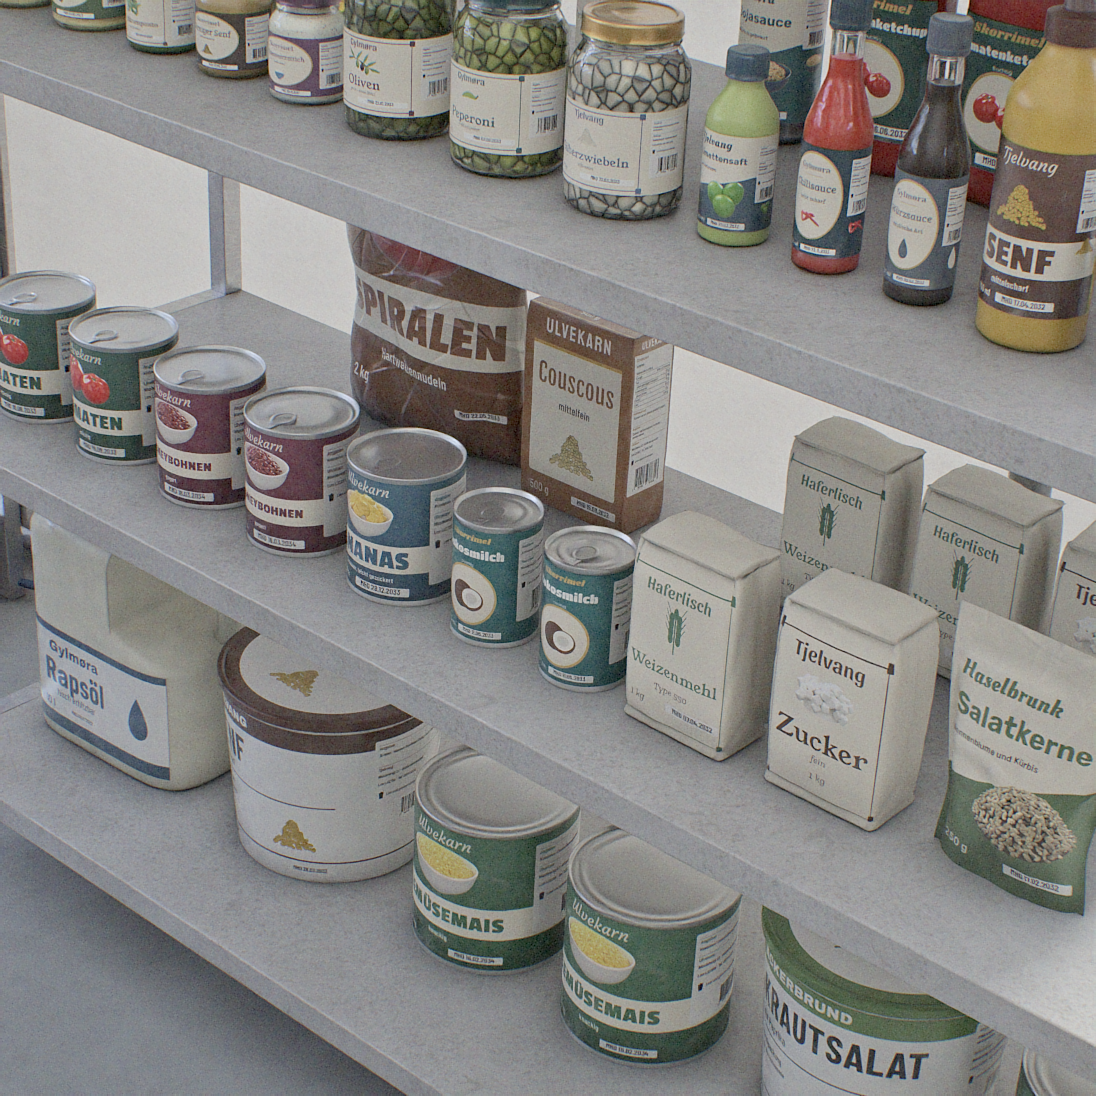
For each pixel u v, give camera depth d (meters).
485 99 1.627
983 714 1.533
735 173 1.525
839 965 1.808
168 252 2.687
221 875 2.190
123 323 2.089
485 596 1.806
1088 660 1.477
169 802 2.293
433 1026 2.010
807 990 1.802
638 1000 1.939
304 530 1.934
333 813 2.140
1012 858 1.549
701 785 1.669
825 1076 1.829
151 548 1.955
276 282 2.568
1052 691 1.500
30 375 2.133
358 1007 2.028
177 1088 2.152
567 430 2.003
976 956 1.506
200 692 2.264
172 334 2.063
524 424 2.038
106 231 2.762
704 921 1.911
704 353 1.458
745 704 1.683
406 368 2.113
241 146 1.698
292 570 1.927
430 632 1.846
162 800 2.295
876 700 1.571
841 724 1.598
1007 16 1.580
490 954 2.064
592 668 1.765
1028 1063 1.772
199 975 2.300
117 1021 2.233
